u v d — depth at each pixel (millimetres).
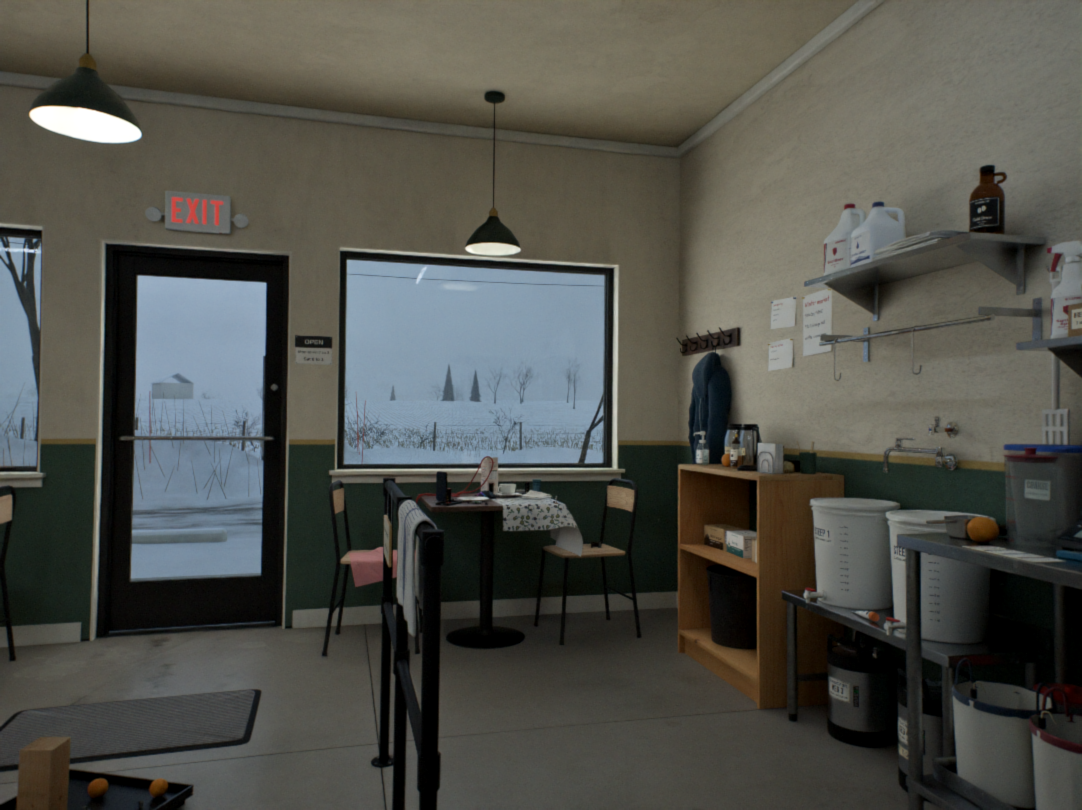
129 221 4242
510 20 3452
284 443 4477
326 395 4476
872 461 3190
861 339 2962
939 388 2846
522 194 4781
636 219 4963
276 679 3551
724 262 4440
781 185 3882
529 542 4755
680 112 4444
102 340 4226
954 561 2438
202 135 4339
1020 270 2518
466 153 4700
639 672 3688
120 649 4010
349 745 2844
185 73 4044
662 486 4977
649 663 3826
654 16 3408
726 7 3334
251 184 4397
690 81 4044
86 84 2441
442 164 4663
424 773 1422
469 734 2947
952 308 2794
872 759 2789
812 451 3411
